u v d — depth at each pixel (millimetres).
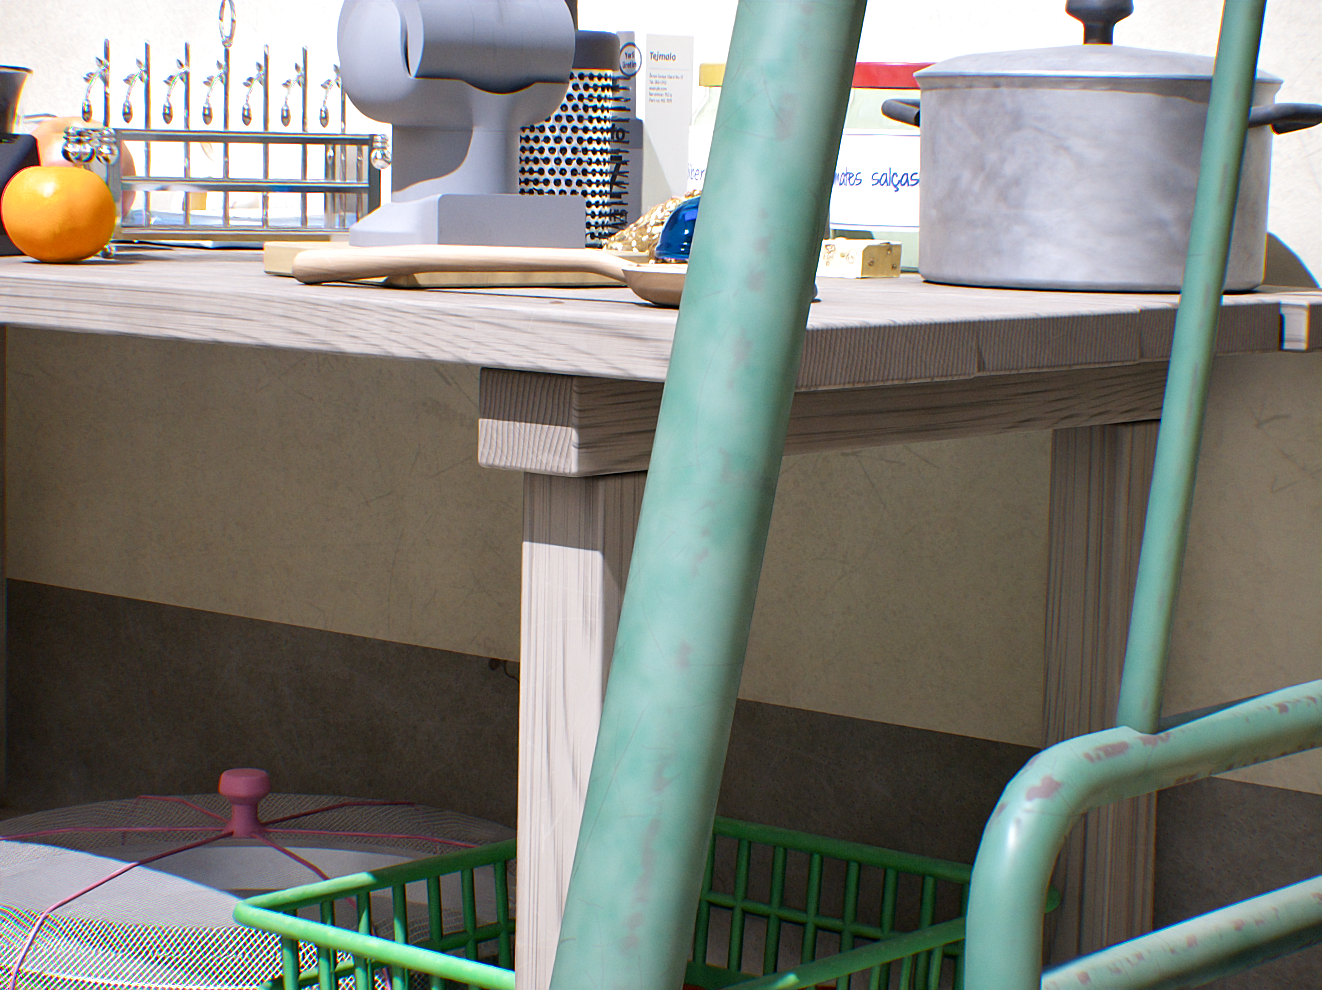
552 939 1480
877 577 2036
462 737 2284
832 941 2080
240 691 2432
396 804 2197
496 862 1874
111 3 2472
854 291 1630
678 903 1049
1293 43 1820
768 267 1063
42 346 2554
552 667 1468
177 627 2473
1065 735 1815
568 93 1923
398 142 1611
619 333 1371
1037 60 1656
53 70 2522
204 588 2450
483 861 1862
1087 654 1802
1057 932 1828
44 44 2527
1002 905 972
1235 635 1871
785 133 1067
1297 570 1842
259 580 2409
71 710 2563
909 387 1606
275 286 1540
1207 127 1040
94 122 1947
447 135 1596
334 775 2372
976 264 1678
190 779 2476
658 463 1067
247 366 2401
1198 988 1904
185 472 2455
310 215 2184
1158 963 1308
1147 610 1028
